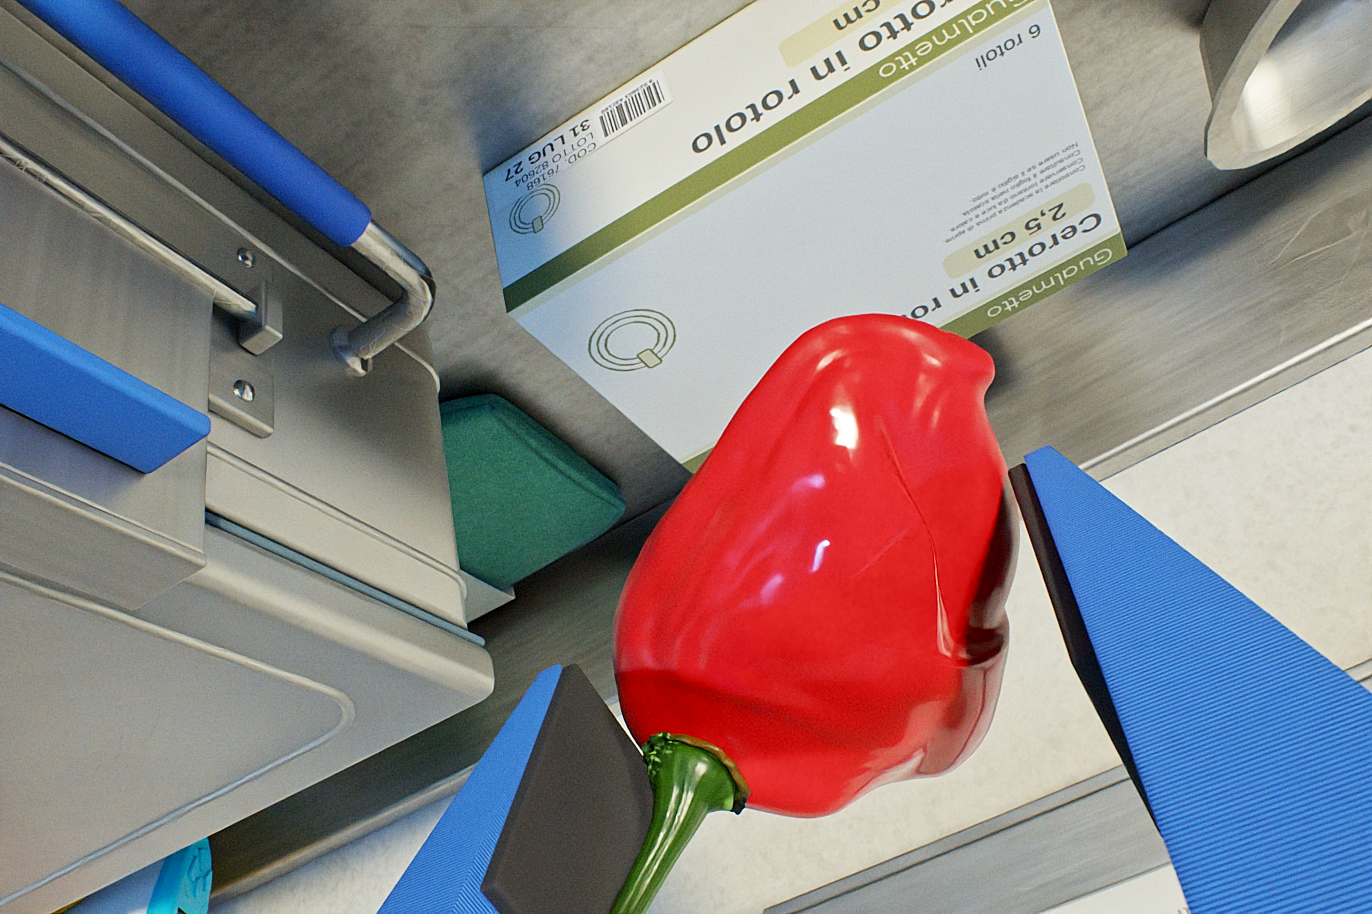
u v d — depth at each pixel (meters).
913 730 0.104
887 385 0.100
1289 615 0.343
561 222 0.288
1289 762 0.056
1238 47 0.301
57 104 0.242
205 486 0.215
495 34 0.281
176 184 0.266
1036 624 0.384
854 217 0.285
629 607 0.106
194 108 0.227
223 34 0.263
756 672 0.099
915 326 0.103
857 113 0.258
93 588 0.202
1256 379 0.364
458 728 0.476
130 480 0.198
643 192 0.278
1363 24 0.313
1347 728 0.056
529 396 0.397
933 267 0.307
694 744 0.105
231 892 0.513
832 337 0.101
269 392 0.255
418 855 0.098
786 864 0.393
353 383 0.297
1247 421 0.376
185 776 0.283
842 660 0.098
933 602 0.099
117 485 0.195
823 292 0.305
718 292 0.295
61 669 0.230
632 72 0.300
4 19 0.238
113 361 0.208
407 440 0.308
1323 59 0.319
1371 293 0.356
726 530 0.099
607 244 0.276
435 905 0.089
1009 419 0.404
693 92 0.286
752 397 0.102
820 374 0.100
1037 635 0.382
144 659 0.234
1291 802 0.054
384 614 0.261
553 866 0.098
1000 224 0.300
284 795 0.306
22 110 0.224
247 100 0.278
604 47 0.292
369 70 0.280
